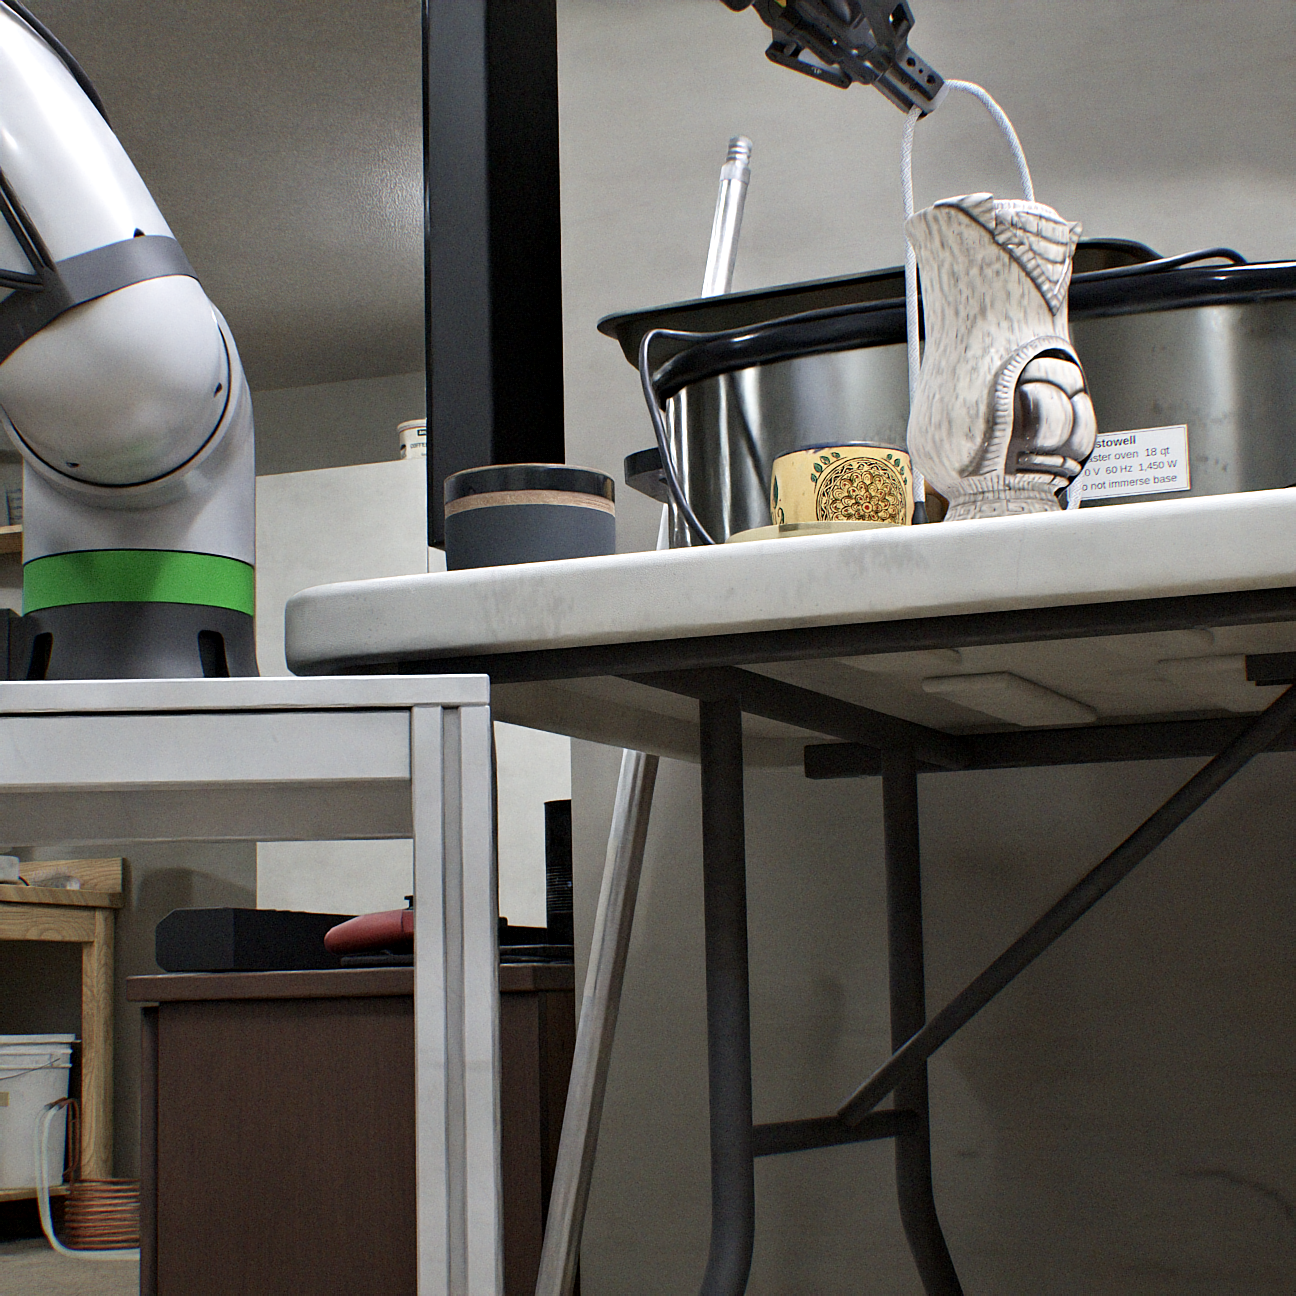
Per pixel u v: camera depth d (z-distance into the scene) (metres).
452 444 2.502
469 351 2.507
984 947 2.110
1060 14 2.178
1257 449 1.596
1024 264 1.365
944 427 1.357
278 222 5.381
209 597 1.530
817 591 1.327
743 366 1.743
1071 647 1.624
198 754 1.352
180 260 1.395
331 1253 2.408
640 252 2.298
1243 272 1.602
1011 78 2.187
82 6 4.233
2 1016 6.868
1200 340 1.612
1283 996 2.017
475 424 2.495
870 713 1.792
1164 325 1.621
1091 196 2.149
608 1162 2.210
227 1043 2.475
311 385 6.737
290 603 1.472
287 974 2.446
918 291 1.733
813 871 2.171
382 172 5.082
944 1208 2.097
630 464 1.869
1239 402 1.602
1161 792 2.070
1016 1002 2.094
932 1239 1.837
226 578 1.543
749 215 2.263
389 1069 2.408
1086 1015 2.072
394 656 1.427
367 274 5.764
